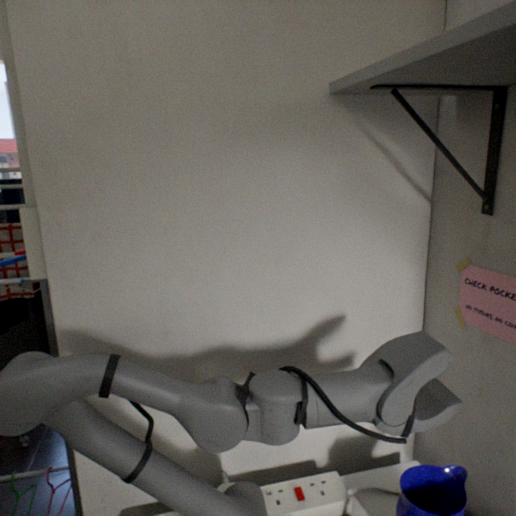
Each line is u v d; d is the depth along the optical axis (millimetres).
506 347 631
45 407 429
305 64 668
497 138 613
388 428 505
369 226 760
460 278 721
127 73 612
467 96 671
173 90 632
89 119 614
